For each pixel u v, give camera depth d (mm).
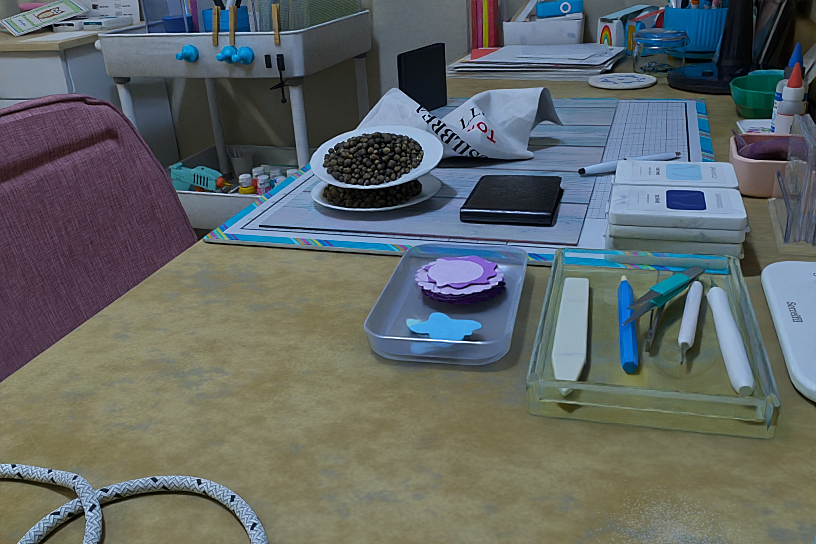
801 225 666
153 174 991
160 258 996
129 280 957
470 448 411
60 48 1598
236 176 1926
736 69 1197
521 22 1558
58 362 523
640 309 499
